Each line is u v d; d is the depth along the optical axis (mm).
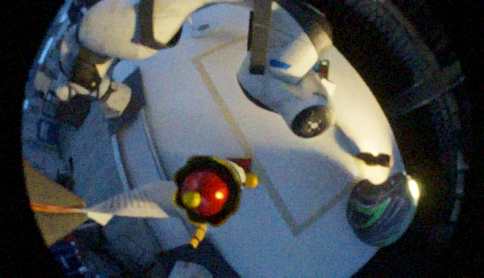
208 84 514
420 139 414
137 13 76
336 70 527
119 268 526
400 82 452
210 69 530
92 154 1254
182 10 102
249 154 455
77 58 72
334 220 397
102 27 61
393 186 226
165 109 497
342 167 438
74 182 1133
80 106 1136
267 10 109
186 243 389
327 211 406
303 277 344
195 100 501
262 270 363
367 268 566
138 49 114
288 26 122
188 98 503
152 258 980
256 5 104
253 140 465
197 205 74
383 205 224
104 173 1196
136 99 475
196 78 522
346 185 422
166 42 148
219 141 466
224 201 96
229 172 131
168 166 450
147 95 516
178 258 342
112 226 1036
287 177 438
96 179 1173
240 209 419
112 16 60
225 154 457
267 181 436
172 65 546
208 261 344
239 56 542
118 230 1032
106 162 1228
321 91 169
